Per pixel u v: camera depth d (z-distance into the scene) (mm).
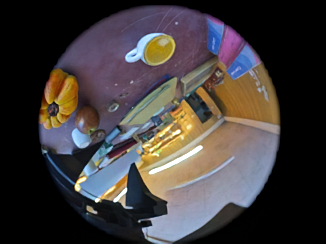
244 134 1343
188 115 4112
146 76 178
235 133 1854
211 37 64
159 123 604
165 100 372
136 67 128
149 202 52
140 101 253
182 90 460
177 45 110
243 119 1546
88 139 145
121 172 589
